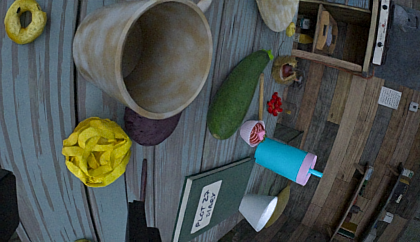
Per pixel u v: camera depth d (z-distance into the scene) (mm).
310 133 2091
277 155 516
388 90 1580
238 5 328
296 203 2259
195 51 180
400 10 1139
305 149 2141
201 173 388
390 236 1616
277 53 485
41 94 157
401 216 1551
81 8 163
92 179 192
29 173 161
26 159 156
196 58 181
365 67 1227
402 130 1537
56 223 193
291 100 2169
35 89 151
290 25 476
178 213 371
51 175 181
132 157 262
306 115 2092
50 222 186
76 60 163
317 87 1988
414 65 1396
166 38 195
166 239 371
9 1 108
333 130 1944
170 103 171
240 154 491
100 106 209
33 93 151
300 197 2222
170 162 319
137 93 186
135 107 133
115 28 118
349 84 1801
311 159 481
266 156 530
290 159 497
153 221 328
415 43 1355
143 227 77
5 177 70
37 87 152
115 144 203
